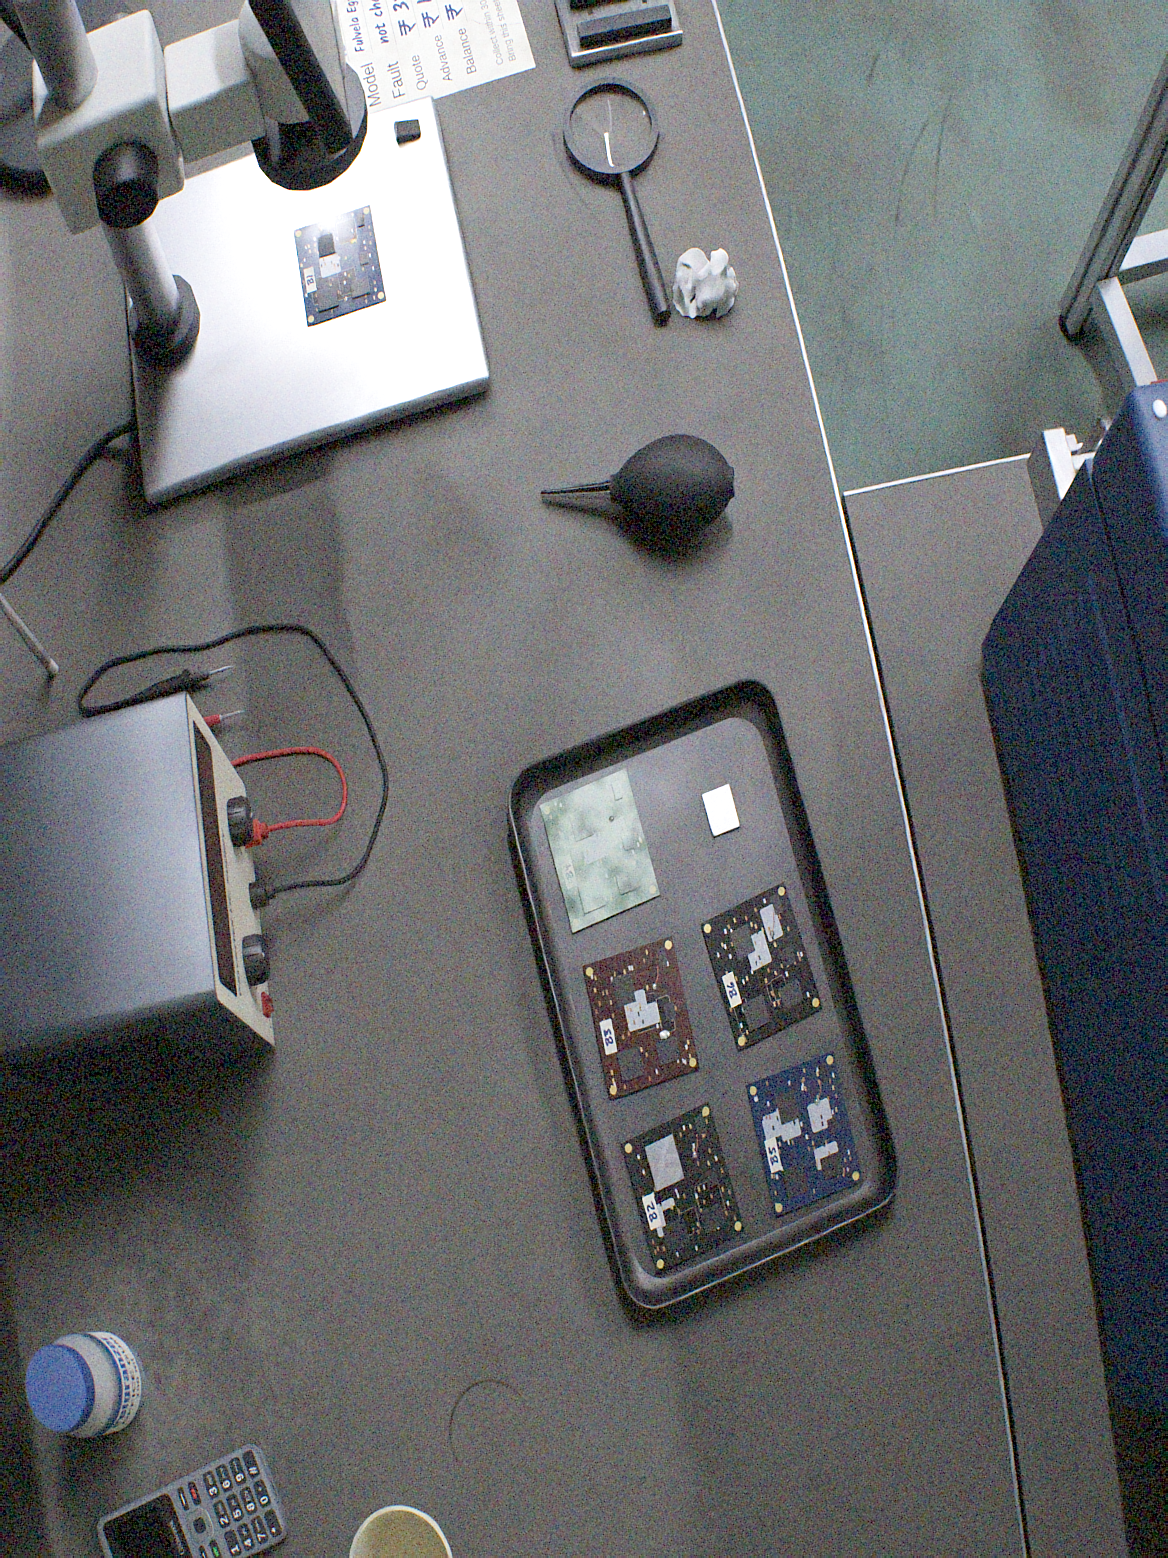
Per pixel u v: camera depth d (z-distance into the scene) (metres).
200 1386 0.810
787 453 0.935
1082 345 1.827
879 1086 0.826
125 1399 0.764
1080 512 0.699
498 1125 0.845
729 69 1.003
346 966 0.865
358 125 0.804
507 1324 0.820
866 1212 0.811
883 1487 0.796
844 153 1.888
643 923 0.867
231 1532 0.778
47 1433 0.801
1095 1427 0.800
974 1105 0.845
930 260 1.851
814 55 1.925
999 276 1.848
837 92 1.911
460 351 0.931
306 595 0.915
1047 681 0.781
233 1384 0.811
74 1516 0.790
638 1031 0.851
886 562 0.919
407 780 0.889
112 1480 0.796
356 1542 0.734
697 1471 0.800
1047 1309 0.817
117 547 0.923
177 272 0.948
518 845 0.857
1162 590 0.617
